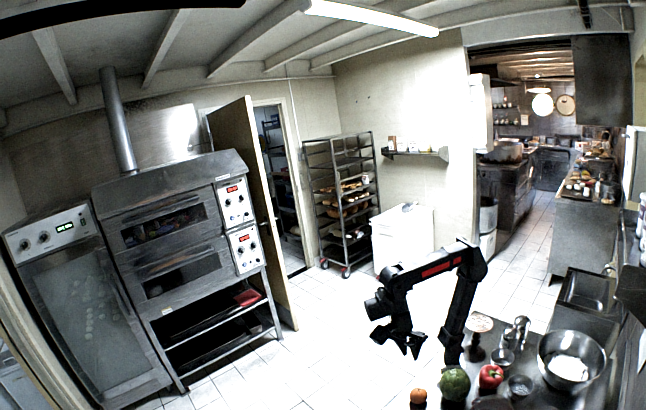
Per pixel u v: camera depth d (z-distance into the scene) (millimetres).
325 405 1766
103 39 1225
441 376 783
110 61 1582
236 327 2448
